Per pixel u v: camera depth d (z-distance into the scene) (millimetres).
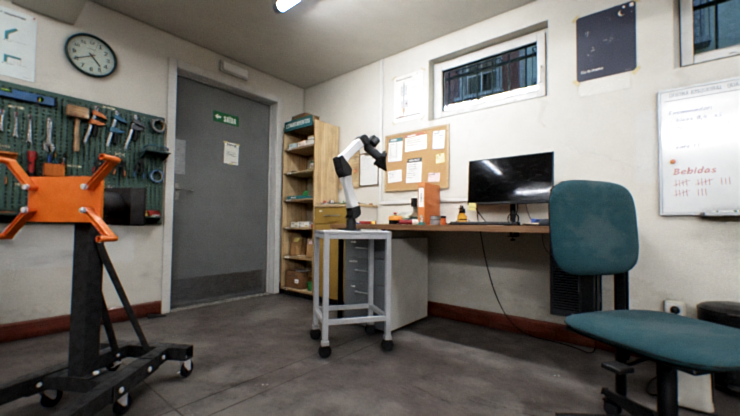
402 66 3008
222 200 3205
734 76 1705
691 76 1806
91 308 1291
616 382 1455
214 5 2402
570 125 2159
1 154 2005
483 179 2323
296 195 3649
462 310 2564
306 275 3400
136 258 2558
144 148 2589
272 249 3532
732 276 1687
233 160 3296
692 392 1334
